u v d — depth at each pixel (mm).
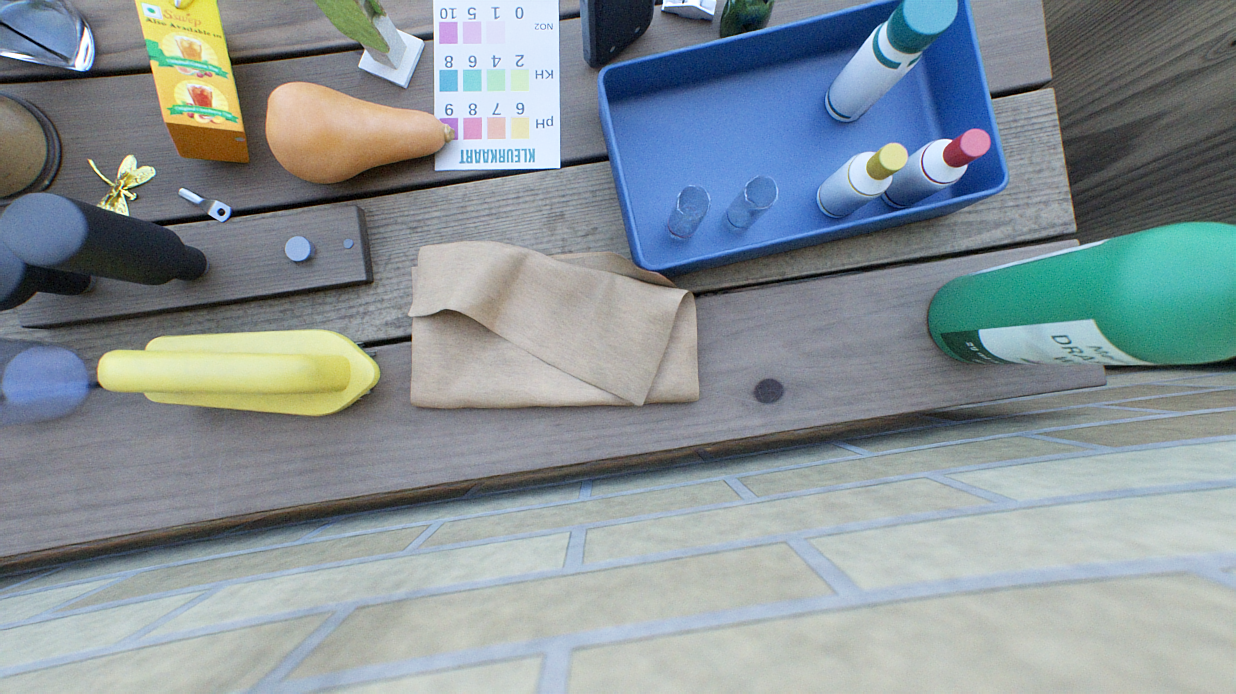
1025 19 386
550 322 370
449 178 386
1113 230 550
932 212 348
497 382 362
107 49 390
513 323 369
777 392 377
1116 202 544
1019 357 315
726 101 381
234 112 342
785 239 331
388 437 378
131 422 380
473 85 386
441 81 386
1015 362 327
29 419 380
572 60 387
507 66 386
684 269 353
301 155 328
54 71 390
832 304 379
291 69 388
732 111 381
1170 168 497
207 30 341
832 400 377
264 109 388
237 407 344
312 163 333
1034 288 286
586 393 363
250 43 389
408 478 377
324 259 369
